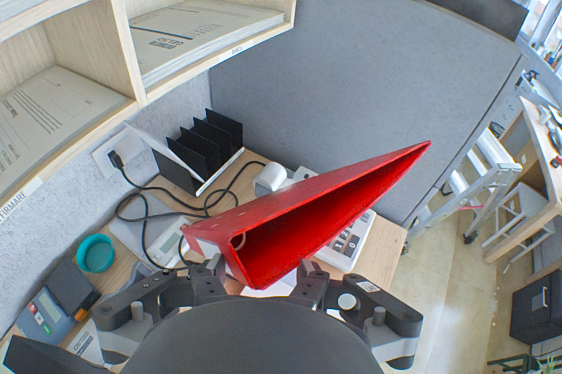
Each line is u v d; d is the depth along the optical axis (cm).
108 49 19.6
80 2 13.4
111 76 22.5
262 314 5.2
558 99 177.7
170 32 30.6
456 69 33.8
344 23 38.8
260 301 5.8
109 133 46.2
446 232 163.5
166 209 55.3
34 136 18.6
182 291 13.2
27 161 16.7
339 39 41.3
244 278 15.7
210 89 68.3
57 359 25.5
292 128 61.8
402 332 8.9
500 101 32.5
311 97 53.0
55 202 40.5
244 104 64.6
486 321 123.8
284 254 20.0
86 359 35.8
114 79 22.6
